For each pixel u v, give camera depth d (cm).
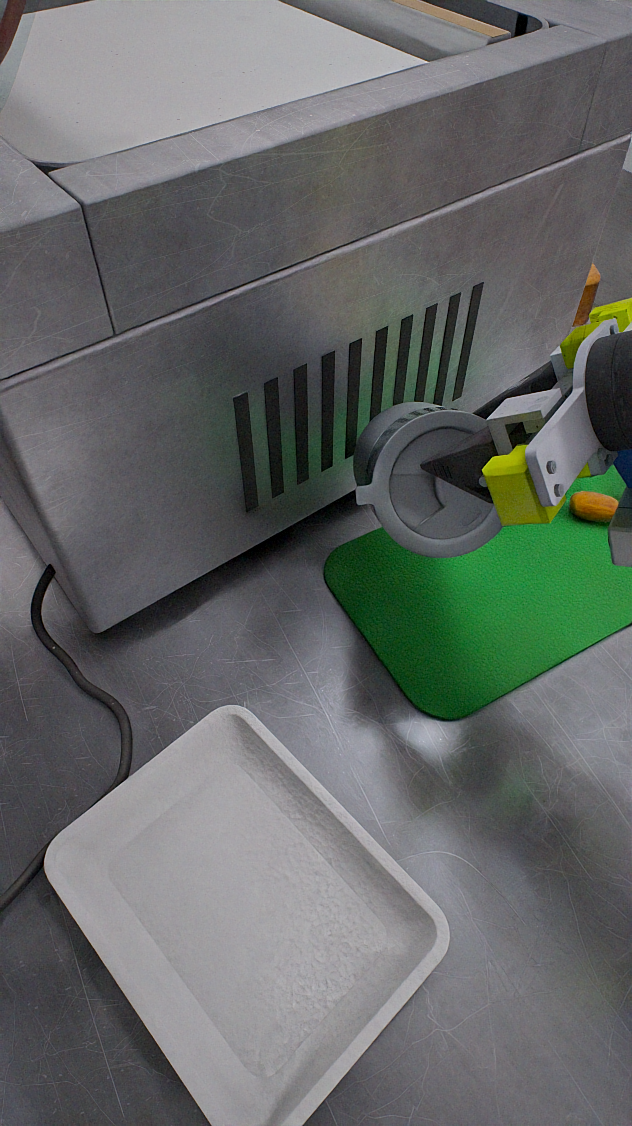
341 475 54.3
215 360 39.4
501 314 53.8
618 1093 34.4
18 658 49.4
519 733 46.0
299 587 53.2
